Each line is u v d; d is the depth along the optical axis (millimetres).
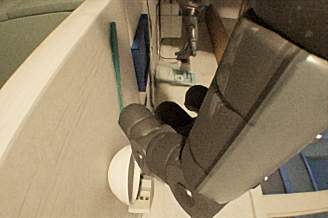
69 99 151
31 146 106
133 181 291
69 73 149
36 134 111
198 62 1102
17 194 92
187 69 1036
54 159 130
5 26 328
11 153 89
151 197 400
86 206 181
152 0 703
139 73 423
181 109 87
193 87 95
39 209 110
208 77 1007
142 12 490
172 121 82
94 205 201
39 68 131
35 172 109
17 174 93
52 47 152
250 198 581
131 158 295
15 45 366
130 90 376
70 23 185
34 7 306
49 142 124
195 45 688
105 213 236
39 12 315
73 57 154
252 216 550
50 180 124
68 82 148
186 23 688
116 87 282
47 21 329
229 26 1128
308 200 622
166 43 1222
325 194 631
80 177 170
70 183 152
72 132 157
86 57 179
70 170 153
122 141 322
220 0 1459
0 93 113
